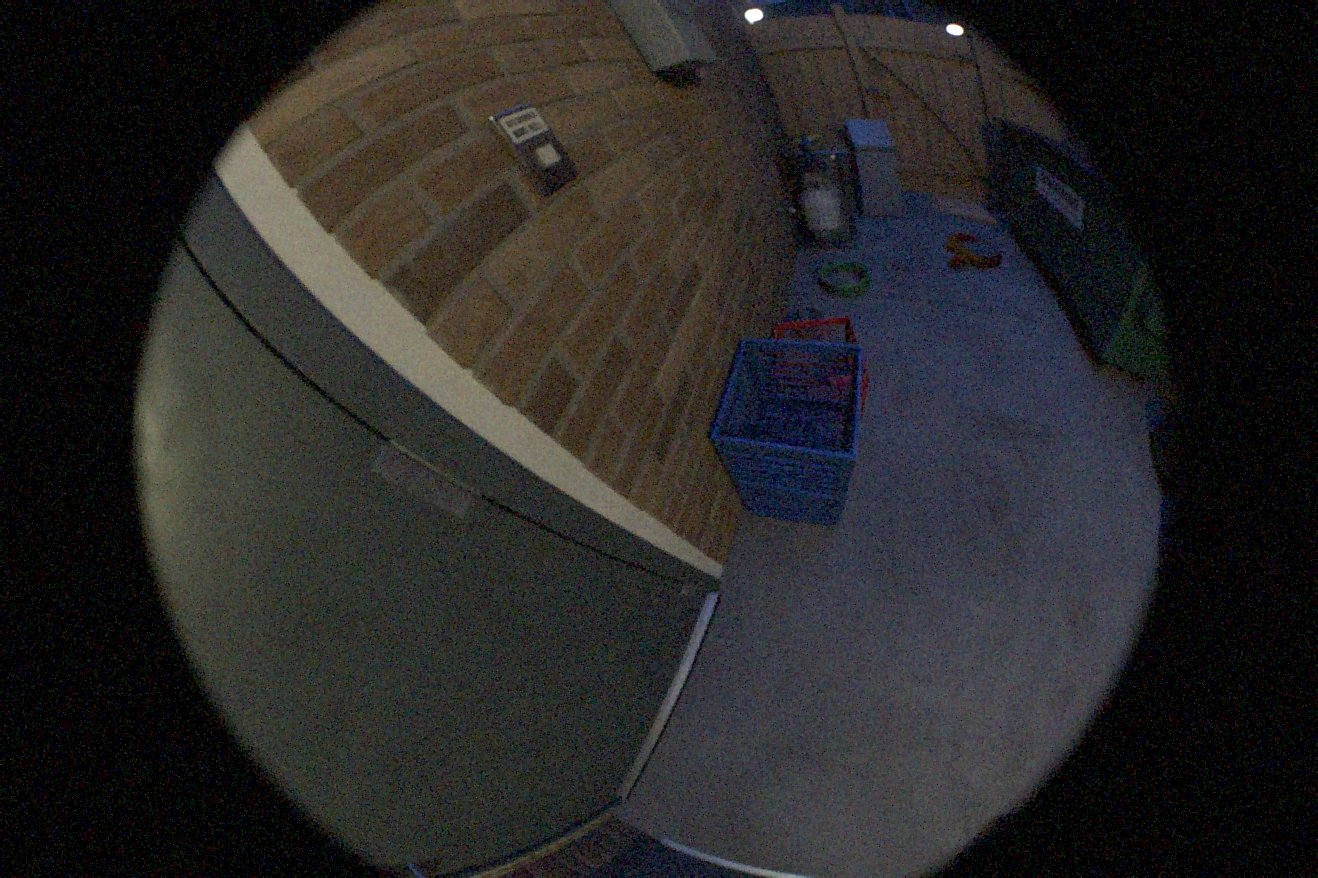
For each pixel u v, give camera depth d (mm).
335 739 106
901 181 1740
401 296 203
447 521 284
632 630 628
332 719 117
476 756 272
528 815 328
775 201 1339
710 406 789
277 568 121
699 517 815
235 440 93
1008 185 834
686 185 576
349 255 154
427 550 263
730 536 1087
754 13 1232
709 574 990
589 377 429
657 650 752
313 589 150
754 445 702
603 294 424
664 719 860
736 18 868
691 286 639
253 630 78
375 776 122
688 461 716
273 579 114
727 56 732
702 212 647
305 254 118
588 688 509
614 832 531
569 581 452
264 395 116
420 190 183
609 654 562
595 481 477
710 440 810
